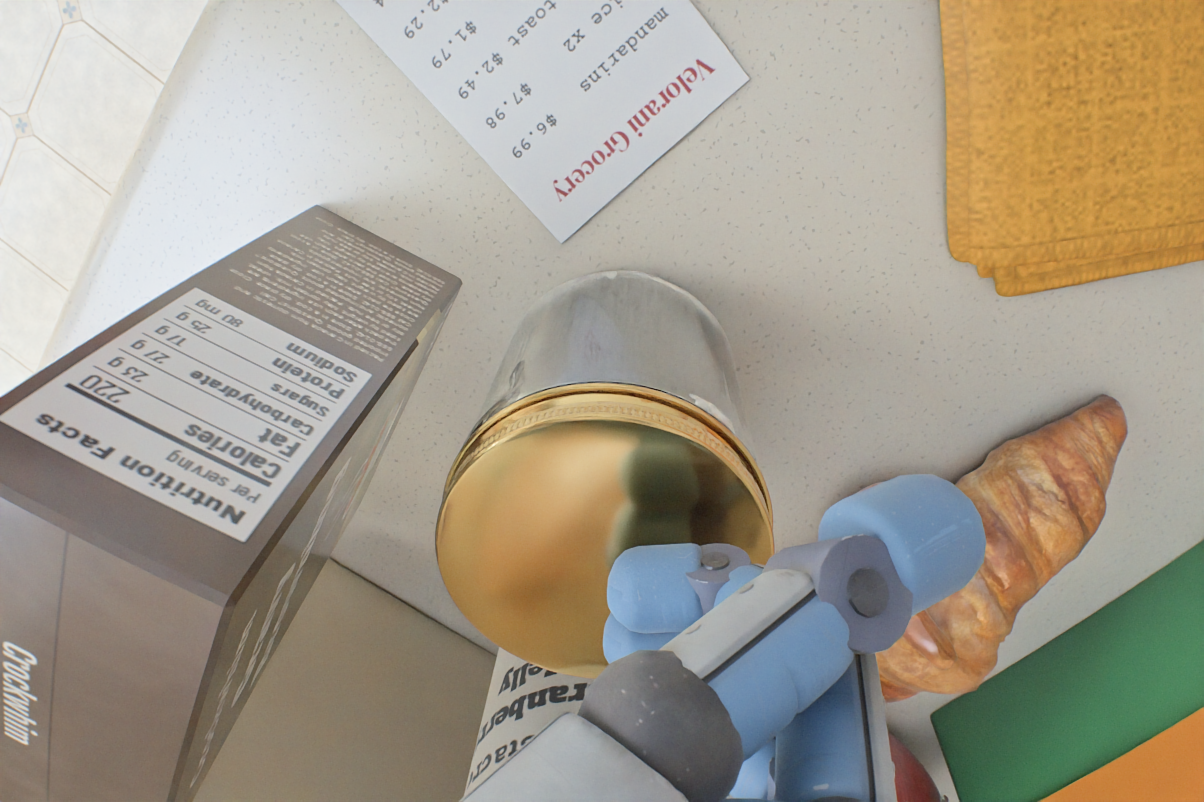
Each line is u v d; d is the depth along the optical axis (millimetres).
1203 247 191
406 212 211
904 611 85
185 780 126
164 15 1009
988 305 214
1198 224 184
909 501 91
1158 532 250
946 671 212
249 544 105
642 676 74
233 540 104
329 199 210
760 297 217
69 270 1212
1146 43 163
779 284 215
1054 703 257
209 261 221
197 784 150
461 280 218
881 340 221
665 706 71
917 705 297
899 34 181
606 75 190
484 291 221
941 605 208
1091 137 176
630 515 142
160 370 124
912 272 211
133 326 129
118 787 121
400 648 267
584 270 216
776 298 217
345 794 212
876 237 207
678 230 209
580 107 194
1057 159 180
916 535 87
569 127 196
